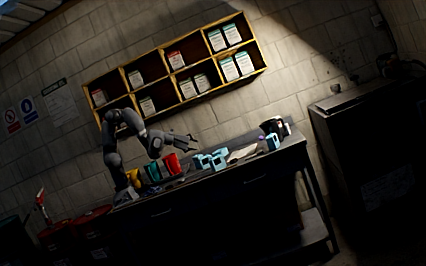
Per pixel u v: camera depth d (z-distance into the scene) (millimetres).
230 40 2734
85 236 2815
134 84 2881
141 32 2947
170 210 2476
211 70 2926
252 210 3102
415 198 2182
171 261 3154
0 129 3279
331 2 2712
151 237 3264
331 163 2619
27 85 3157
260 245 2774
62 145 3214
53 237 2868
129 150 3139
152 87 3007
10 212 3441
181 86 2839
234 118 2986
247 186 2407
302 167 2340
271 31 2822
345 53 2775
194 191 2457
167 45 2816
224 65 2772
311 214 2903
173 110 3031
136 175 2908
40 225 3410
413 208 2196
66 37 3030
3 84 3190
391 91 2087
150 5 2897
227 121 2997
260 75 2896
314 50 2806
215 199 2449
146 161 3138
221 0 2824
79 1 2961
